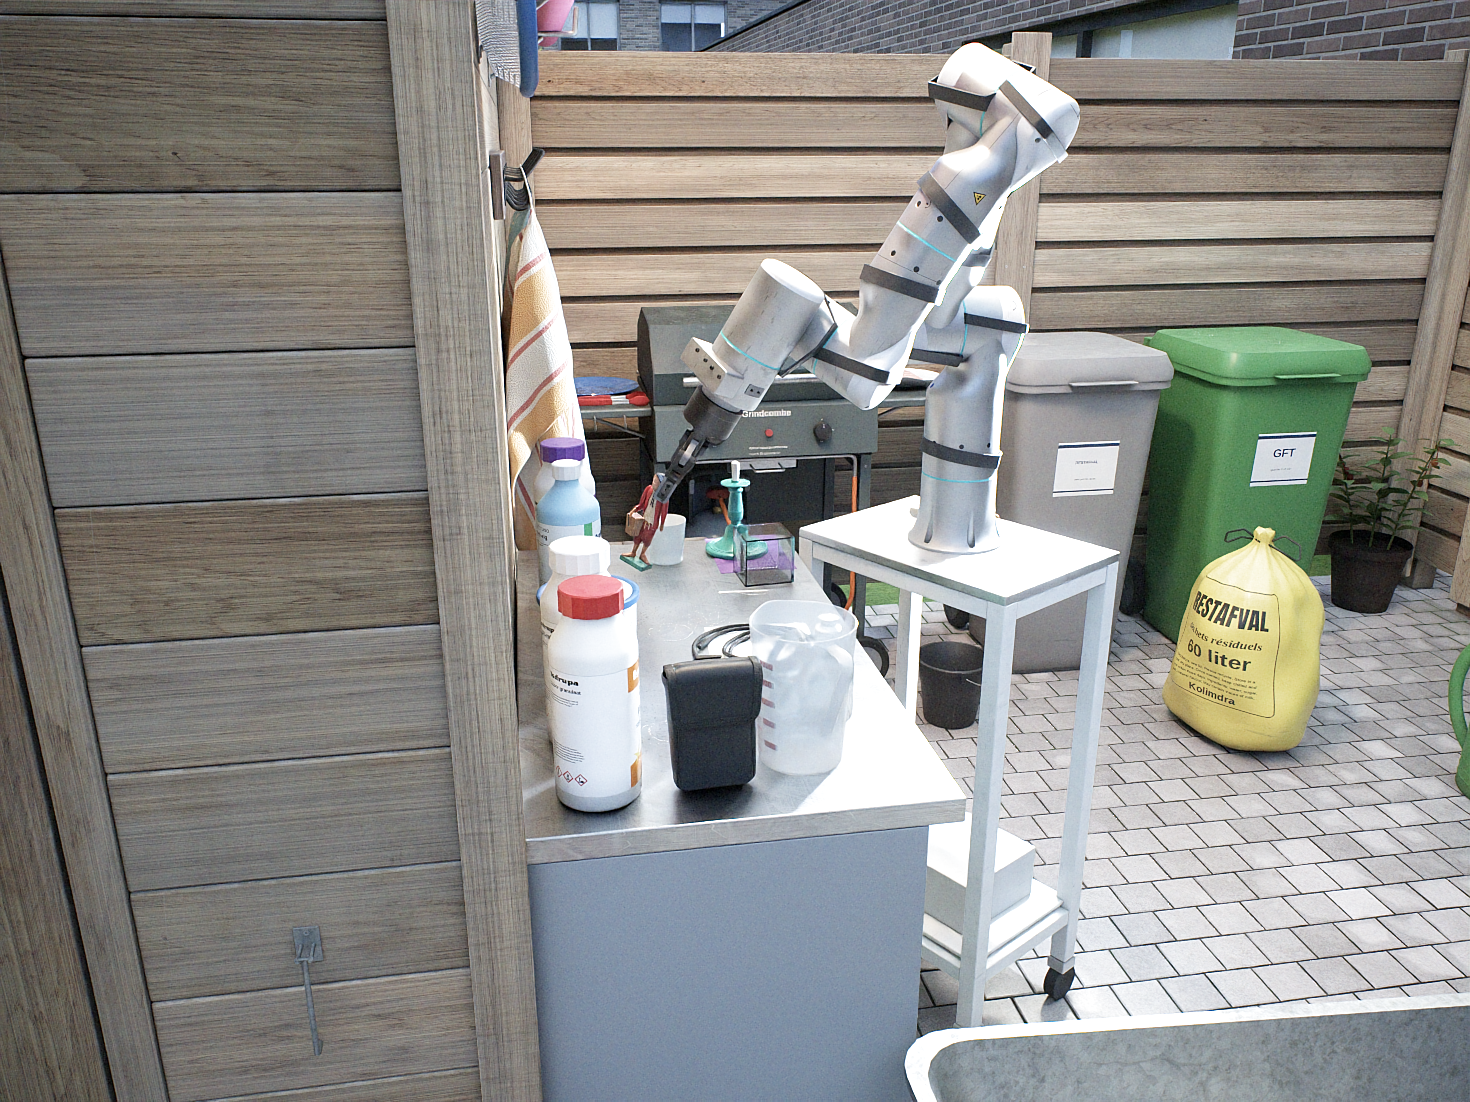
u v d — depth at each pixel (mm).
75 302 928
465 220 947
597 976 1243
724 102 3448
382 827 1122
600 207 3462
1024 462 3344
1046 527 3426
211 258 935
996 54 1553
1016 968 2325
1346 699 3447
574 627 1170
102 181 904
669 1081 1305
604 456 3706
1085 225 3734
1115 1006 2222
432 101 915
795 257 3609
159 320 943
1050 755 3132
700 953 1256
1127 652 3765
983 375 1870
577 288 3527
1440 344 4047
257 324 957
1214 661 3050
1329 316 3986
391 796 1113
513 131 3338
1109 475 3397
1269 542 3047
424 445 1002
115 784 1062
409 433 1006
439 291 961
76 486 973
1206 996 2248
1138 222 3761
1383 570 3991
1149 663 3686
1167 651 3771
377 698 1079
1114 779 3014
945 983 2284
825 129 3502
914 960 1309
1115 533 3473
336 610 1045
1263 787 2977
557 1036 1259
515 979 1189
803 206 3564
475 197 943
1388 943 2396
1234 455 3445
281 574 1026
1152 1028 1325
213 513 999
